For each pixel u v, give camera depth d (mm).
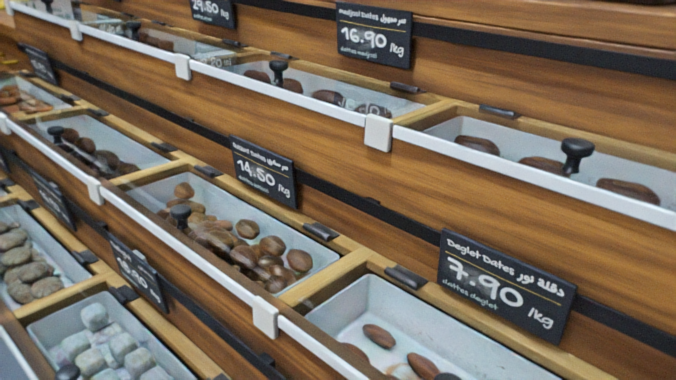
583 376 398
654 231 345
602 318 378
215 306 525
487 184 422
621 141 473
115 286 688
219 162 710
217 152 704
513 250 425
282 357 460
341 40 655
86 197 700
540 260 411
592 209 368
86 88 954
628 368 390
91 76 892
